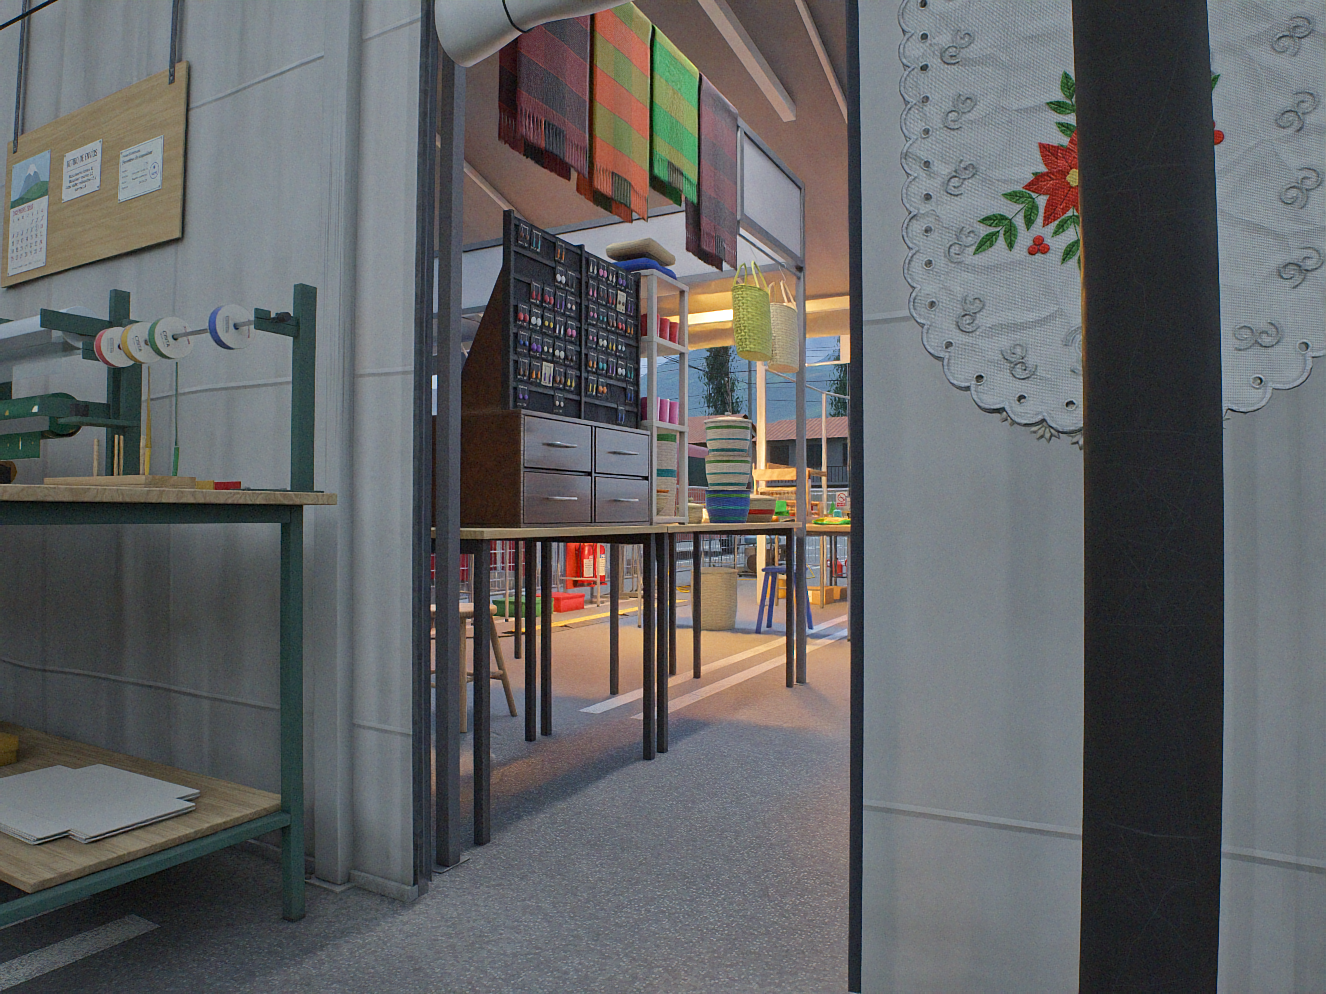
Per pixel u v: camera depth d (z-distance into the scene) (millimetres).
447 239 1989
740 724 3350
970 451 1286
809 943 1617
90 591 2394
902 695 1327
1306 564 1084
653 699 2874
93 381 2402
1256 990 1096
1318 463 1080
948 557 1298
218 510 1553
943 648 1299
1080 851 1204
